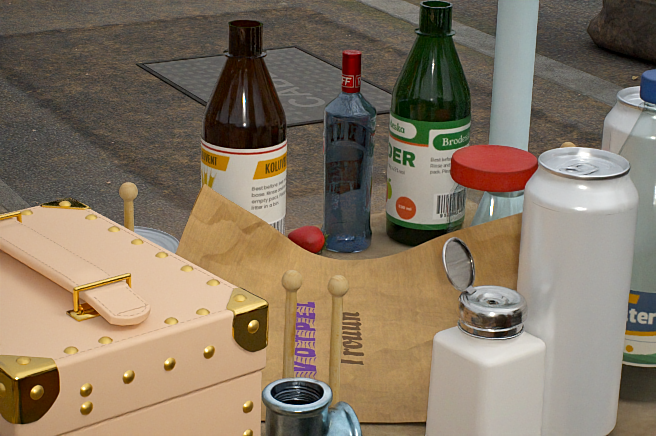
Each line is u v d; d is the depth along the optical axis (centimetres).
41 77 395.5
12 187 321.5
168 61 412.1
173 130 359.2
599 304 94.2
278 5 474.7
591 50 436.3
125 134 355.5
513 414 94.2
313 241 124.4
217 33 441.5
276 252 119.7
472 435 93.7
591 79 407.3
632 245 94.7
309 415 87.7
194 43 430.7
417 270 120.5
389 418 100.2
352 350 109.4
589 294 93.8
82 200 315.8
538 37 448.0
